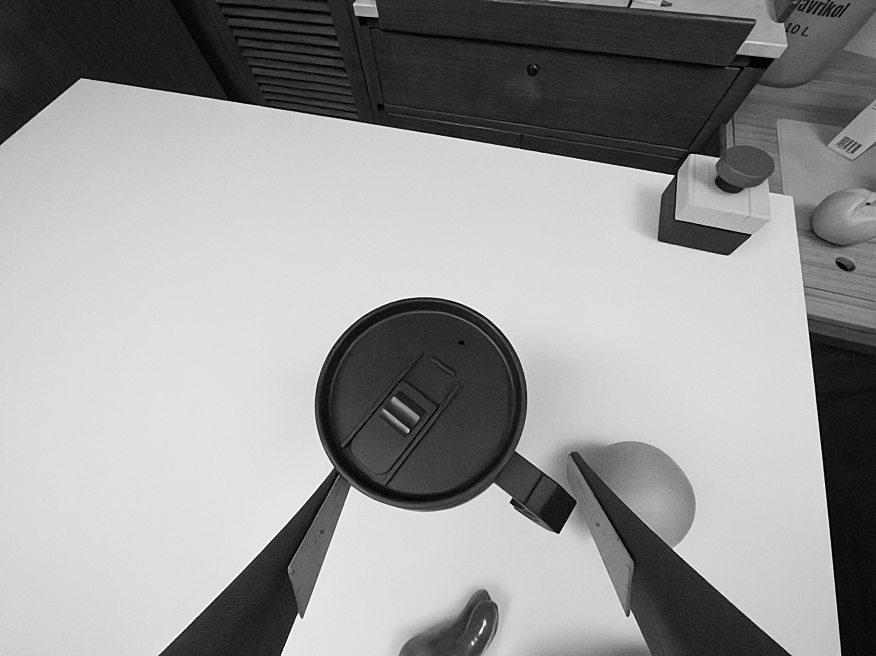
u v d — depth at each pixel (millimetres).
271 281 362
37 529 273
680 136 690
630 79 633
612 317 319
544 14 581
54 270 389
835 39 653
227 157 453
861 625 552
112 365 332
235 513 269
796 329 302
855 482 620
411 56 722
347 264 365
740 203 299
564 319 321
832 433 685
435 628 231
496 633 228
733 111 624
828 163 643
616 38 578
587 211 374
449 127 840
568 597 233
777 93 738
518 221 374
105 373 329
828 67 765
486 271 350
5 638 243
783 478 254
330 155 441
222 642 77
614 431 277
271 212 405
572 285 336
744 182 285
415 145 438
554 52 635
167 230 404
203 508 272
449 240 370
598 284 335
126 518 273
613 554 100
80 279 381
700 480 258
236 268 373
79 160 472
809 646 214
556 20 583
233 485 278
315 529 114
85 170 462
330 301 347
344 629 234
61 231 415
